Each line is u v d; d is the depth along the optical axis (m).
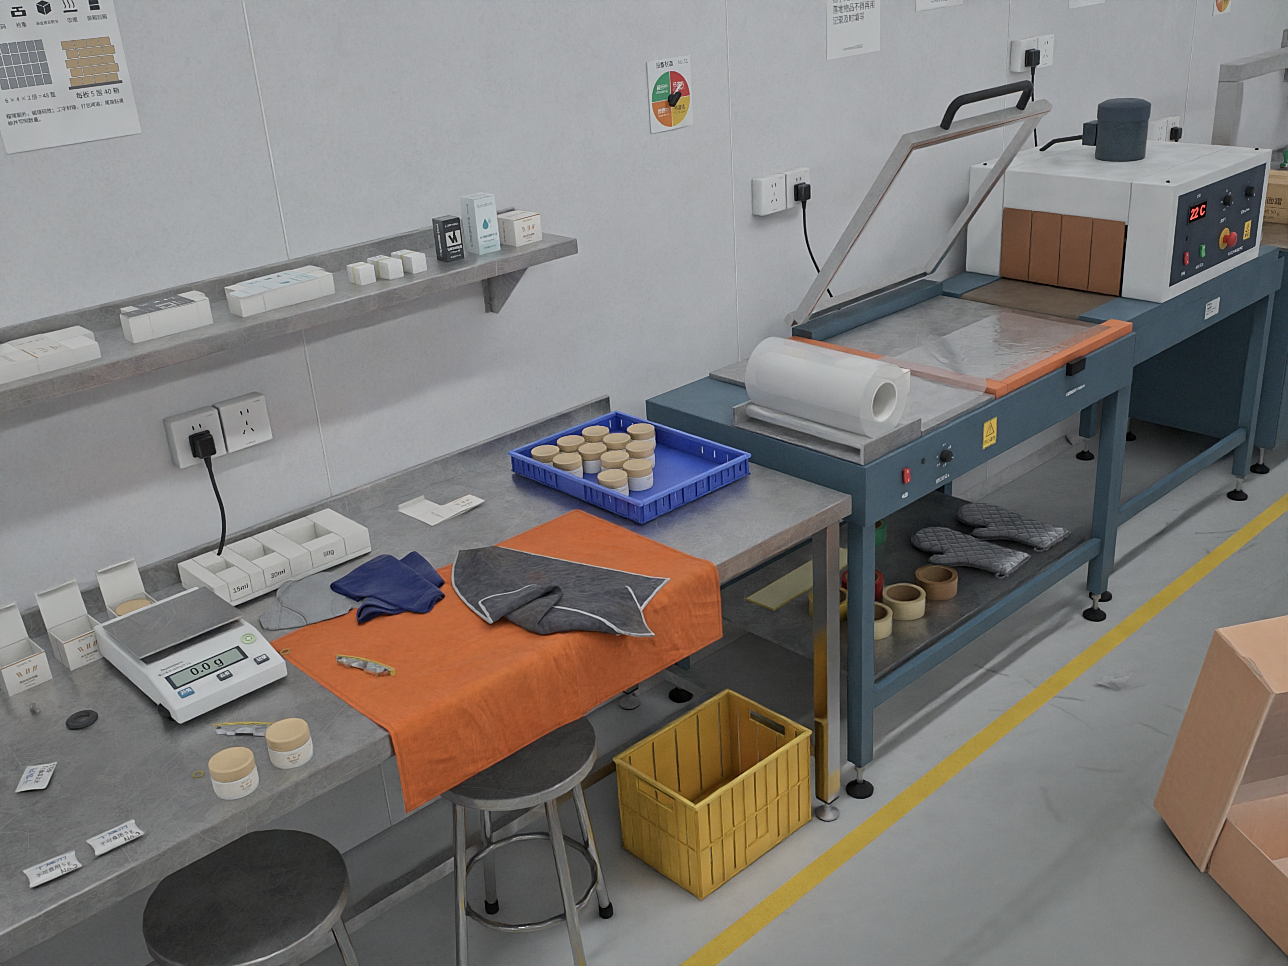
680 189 2.880
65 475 2.094
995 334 3.082
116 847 1.596
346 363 2.403
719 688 2.874
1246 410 3.857
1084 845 2.578
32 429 2.039
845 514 2.414
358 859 2.683
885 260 3.478
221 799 1.672
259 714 1.852
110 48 1.969
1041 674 3.153
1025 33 3.655
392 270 2.242
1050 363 2.836
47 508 2.088
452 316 2.542
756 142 3.010
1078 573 3.608
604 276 2.792
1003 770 2.816
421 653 1.979
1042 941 2.349
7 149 1.907
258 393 2.273
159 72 2.032
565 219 2.676
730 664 3.288
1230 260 3.424
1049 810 2.683
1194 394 4.184
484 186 2.515
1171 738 2.882
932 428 2.573
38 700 1.927
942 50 3.410
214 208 2.151
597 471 2.567
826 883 2.526
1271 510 3.887
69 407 2.070
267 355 2.288
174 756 1.769
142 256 2.088
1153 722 2.942
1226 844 2.405
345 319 2.377
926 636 2.878
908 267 3.559
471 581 2.157
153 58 2.020
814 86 3.099
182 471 2.233
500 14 2.438
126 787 1.710
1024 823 2.651
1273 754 2.614
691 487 2.419
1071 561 3.188
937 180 3.546
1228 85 3.792
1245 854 2.351
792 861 2.591
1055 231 3.353
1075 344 2.938
